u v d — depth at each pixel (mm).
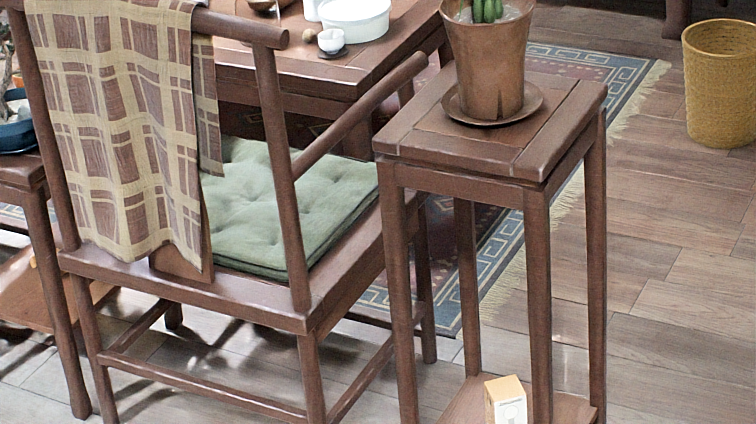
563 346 2990
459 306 3147
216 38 3491
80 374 2883
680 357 2912
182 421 2901
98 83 2366
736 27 3689
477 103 2154
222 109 4140
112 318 3257
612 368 2906
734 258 3205
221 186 2795
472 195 2129
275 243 2609
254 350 3093
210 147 2383
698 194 3465
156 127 2374
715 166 3576
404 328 2327
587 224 2363
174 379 2716
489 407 2453
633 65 4117
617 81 4036
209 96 2327
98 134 2435
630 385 2851
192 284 2548
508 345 3014
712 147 3656
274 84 2217
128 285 2624
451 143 2127
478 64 2113
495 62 2106
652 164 3617
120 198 2452
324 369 3008
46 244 2719
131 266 2623
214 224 2679
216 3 3695
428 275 2881
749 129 3631
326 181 2770
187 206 2401
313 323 2452
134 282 2610
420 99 2266
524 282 3213
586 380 2881
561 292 3163
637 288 3144
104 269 2639
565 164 2146
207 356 3092
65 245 2686
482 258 3307
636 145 3712
